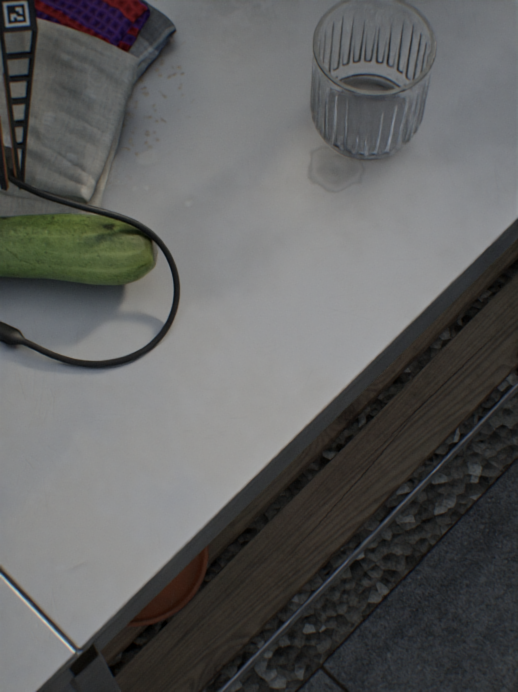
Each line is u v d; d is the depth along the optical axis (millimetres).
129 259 898
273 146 979
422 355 1829
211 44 1014
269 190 964
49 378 908
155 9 1011
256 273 938
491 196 961
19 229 906
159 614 1379
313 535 1420
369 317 925
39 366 912
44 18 991
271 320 924
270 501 1442
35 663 834
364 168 971
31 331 922
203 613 1389
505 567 1712
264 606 1391
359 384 928
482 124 985
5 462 885
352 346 916
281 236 950
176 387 905
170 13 1026
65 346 918
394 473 1447
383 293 932
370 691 1653
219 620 1386
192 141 981
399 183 966
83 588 852
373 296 931
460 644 1674
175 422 895
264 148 978
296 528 1423
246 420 896
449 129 983
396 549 1723
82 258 899
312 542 1417
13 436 892
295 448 912
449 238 948
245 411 898
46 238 901
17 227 906
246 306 928
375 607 1697
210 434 892
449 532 1731
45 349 909
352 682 1657
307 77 1002
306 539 1419
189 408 899
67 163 958
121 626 878
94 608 847
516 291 1530
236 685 1657
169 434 892
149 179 969
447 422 1469
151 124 987
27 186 886
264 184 966
